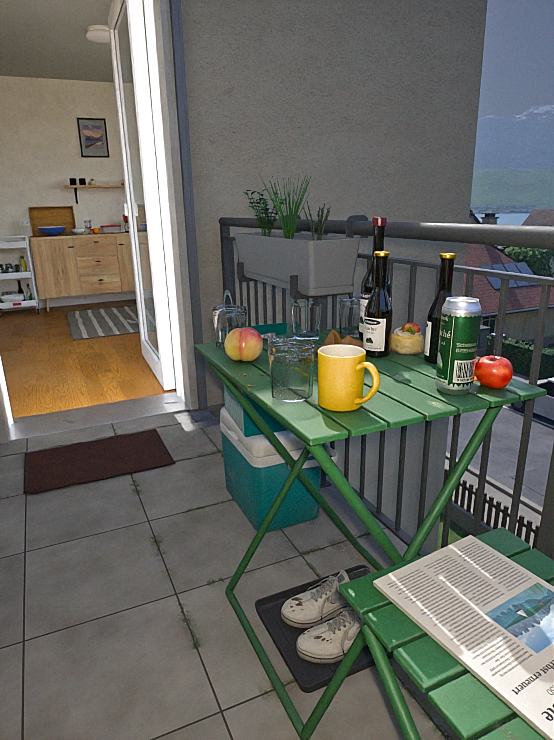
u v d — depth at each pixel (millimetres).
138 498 1955
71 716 1110
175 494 1976
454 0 2786
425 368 1074
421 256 3168
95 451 2329
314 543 1670
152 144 2674
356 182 2848
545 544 1042
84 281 5657
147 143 2664
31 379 3380
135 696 1154
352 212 2889
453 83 2926
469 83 2969
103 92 5590
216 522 1794
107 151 5744
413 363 1110
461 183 3141
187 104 2325
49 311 5683
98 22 3791
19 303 5387
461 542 930
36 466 2198
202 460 2238
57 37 4089
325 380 839
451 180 3104
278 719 1095
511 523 1136
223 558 1609
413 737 717
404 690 1153
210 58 2366
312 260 1412
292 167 2673
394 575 852
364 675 1194
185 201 2440
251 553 1437
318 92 2619
